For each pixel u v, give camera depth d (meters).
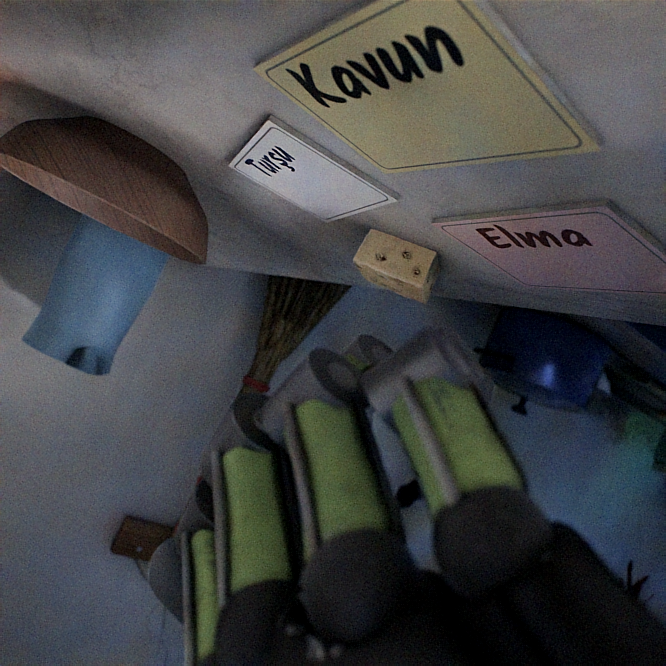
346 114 0.175
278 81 0.174
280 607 0.090
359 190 0.234
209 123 0.246
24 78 0.310
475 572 0.070
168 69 0.209
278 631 0.085
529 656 0.066
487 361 1.032
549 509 1.390
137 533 0.913
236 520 0.106
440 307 1.155
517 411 1.044
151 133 0.301
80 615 0.914
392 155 0.188
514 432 1.300
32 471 0.852
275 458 0.115
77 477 0.883
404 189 0.218
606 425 1.444
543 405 1.049
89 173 0.286
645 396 1.269
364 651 0.074
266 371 0.912
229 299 0.953
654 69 0.106
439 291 0.351
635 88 0.113
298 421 0.104
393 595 0.077
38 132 0.294
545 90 0.122
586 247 0.189
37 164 0.282
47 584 0.884
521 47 0.115
